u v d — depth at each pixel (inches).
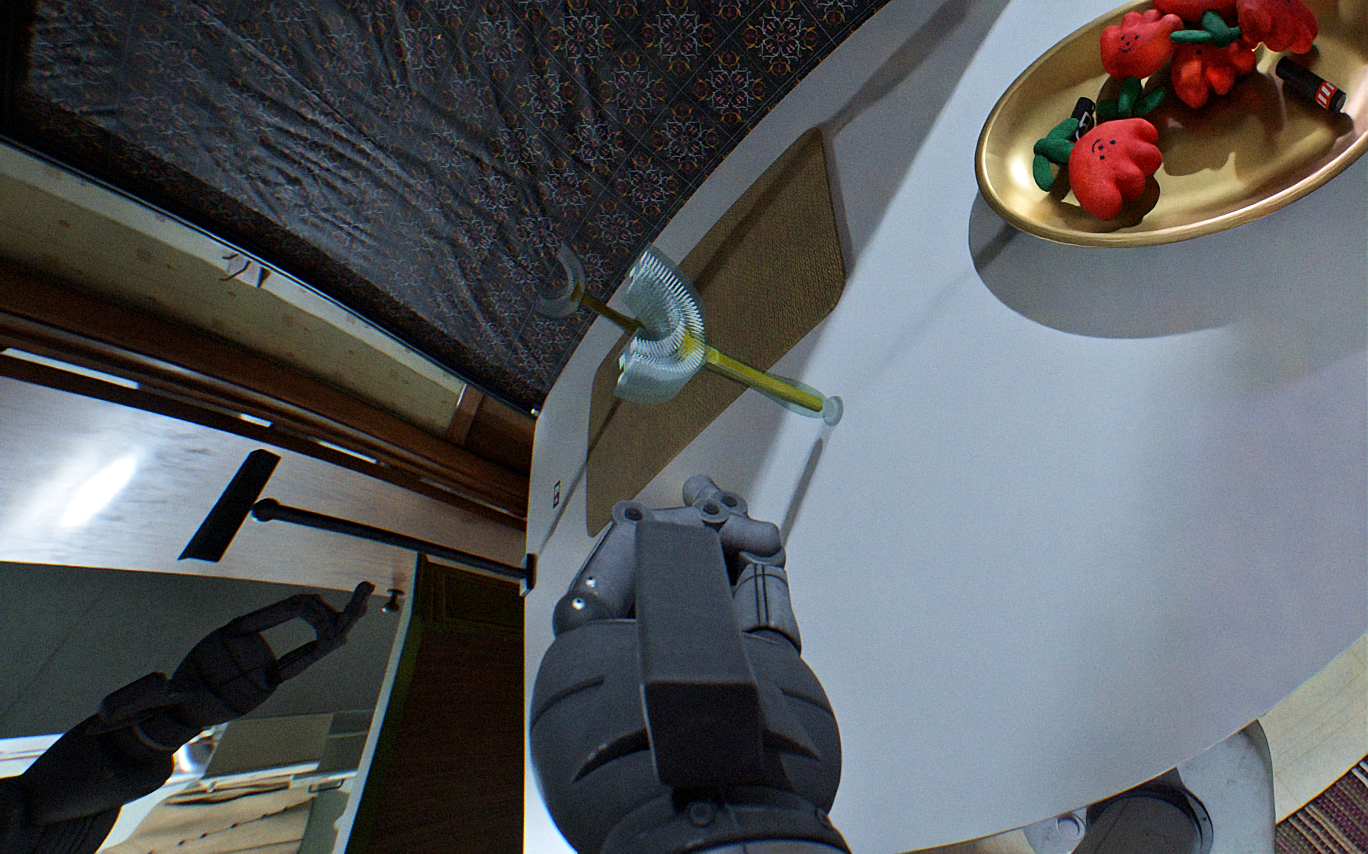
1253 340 9.00
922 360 11.53
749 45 20.89
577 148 17.13
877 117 18.23
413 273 10.76
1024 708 6.35
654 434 13.59
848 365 12.27
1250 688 5.52
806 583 8.98
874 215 15.16
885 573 8.70
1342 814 14.13
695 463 12.28
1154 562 7.39
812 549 9.49
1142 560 7.48
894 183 15.62
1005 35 17.77
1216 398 8.67
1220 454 8.07
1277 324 8.98
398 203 9.29
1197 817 12.99
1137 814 12.70
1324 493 6.99
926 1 22.10
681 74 19.38
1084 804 4.88
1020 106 14.26
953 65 18.03
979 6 19.76
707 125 21.47
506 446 22.86
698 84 20.18
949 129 16.00
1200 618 6.55
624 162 19.28
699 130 21.31
